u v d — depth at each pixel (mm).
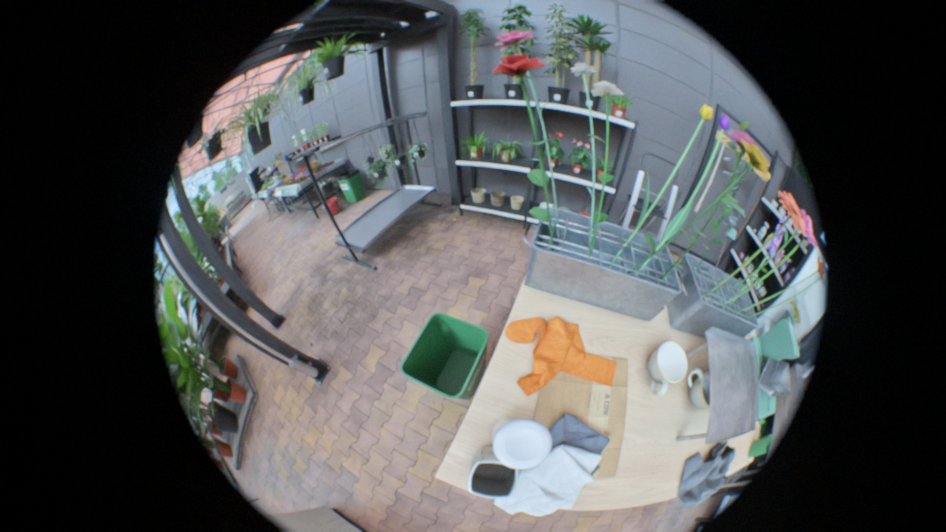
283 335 1256
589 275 423
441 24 674
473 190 2240
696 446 186
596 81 865
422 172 2526
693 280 370
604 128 1352
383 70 1234
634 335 433
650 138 1192
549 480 225
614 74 863
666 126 1004
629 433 276
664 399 308
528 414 334
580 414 321
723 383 196
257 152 437
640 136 1233
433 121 1864
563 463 237
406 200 2178
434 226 2235
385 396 1066
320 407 922
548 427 310
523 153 1898
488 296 1601
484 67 1207
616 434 278
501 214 2137
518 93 1178
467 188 2517
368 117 1940
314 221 2595
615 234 513
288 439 642
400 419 975
